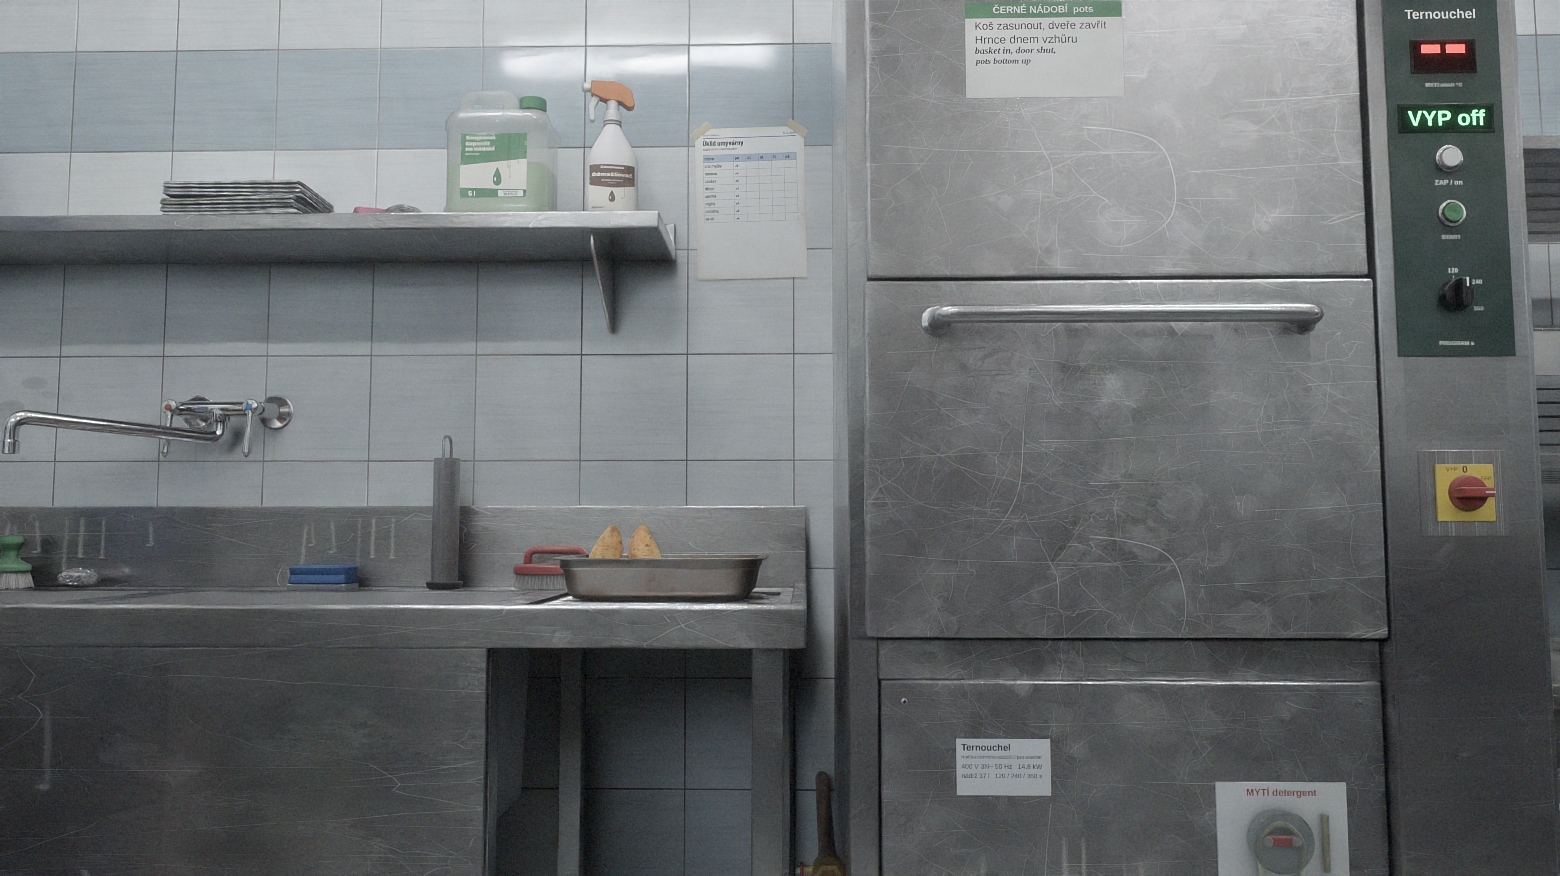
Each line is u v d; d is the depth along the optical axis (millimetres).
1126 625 1337
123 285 2238
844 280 1496
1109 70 1396
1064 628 1339
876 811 1361
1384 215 1368
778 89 2234
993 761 1351
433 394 2204
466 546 2132
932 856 1345
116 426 1994
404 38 2264
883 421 1365
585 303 2210
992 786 1349
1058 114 1394
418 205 2235
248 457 2203
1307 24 1394
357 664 1441
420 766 1428
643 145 2233
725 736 2135
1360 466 1345
